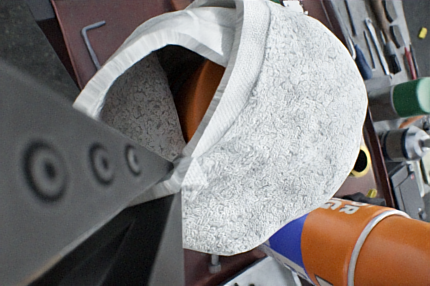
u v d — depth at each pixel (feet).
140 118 0.307
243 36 0.238
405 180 1.712
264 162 0.274
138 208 0.214
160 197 0.219
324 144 0.304
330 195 0.330
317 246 0.646
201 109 0.288
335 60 0.305
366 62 1.953
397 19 2.239
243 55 0.239
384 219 0.567
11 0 3.100
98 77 0.194
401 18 2.256
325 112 0.302
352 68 0.328
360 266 0.528
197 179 0.230
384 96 1.453
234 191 0.285
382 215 0.568
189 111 0.305
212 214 0.279
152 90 0.315
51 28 0.975
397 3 2.240
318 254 0.636
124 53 0.193
